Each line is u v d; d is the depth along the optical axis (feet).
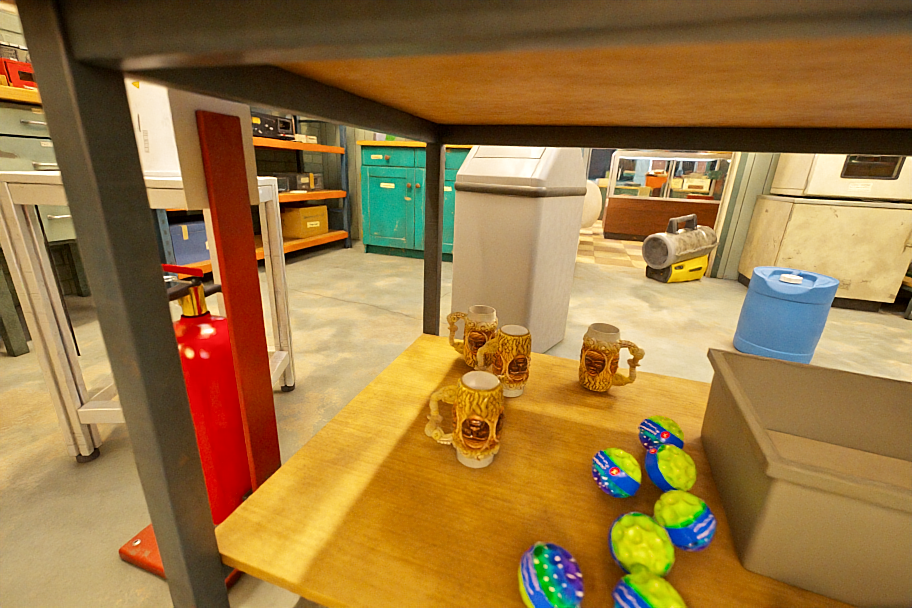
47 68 0.910
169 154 2.688
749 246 8.620
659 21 0.549
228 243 1.758
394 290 7.236
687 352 5.173
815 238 7.074
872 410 2.037
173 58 0.848
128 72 1.025
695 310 6.884
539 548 1.411
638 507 1.845
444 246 9.417
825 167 6.812
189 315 1.987
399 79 1.620
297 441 3.180
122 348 1.130
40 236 2.454
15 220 2.306
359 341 5.055
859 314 7.077
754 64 1.201
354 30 0.683
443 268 9.033
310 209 9.472
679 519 1.578
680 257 8.390
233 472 2.158
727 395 1.867
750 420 1.601
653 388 2.906
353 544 1.600
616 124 2.667
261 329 2.019
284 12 0.713
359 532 1.654
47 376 2.621
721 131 2.571
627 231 14.129
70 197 1.014
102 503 2.533
